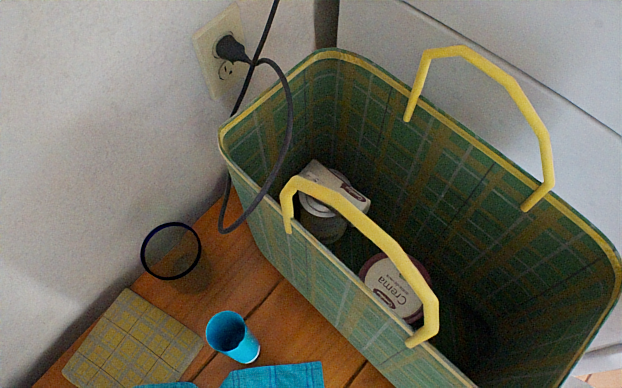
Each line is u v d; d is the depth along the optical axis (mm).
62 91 404
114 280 682
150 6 425
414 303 577
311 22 677
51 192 469
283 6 596
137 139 529
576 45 410
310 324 658
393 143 512
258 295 676
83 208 526
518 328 568
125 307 659
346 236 711
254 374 625
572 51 418
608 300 380
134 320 655
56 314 610
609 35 380
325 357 640
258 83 663
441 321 657
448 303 667
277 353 643
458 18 485
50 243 516
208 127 630
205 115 607
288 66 703
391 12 545
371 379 628
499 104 534
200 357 641
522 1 417
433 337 648
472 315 660
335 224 640
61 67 388
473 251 549
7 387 614
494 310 609
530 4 414
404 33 556
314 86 503
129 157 537
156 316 659
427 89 601
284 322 660
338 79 498
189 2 462
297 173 645
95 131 468
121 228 613
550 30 419
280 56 666
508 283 539
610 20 369
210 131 640
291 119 400
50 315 600
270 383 622
